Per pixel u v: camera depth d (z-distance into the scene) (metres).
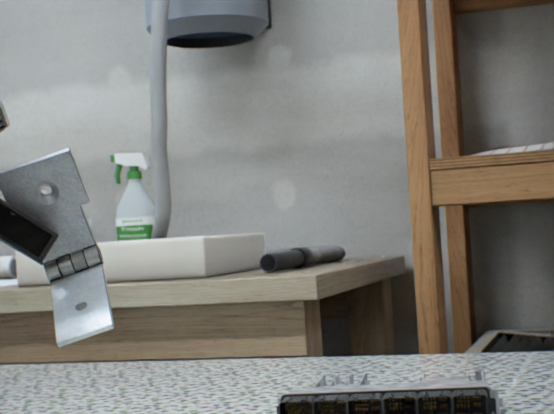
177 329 1.778
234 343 1.749
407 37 1.882
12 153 2.700
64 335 0.754
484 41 2.357
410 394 0.966
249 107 2.516
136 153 2.468
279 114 2.495
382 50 2.424
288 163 2.489
